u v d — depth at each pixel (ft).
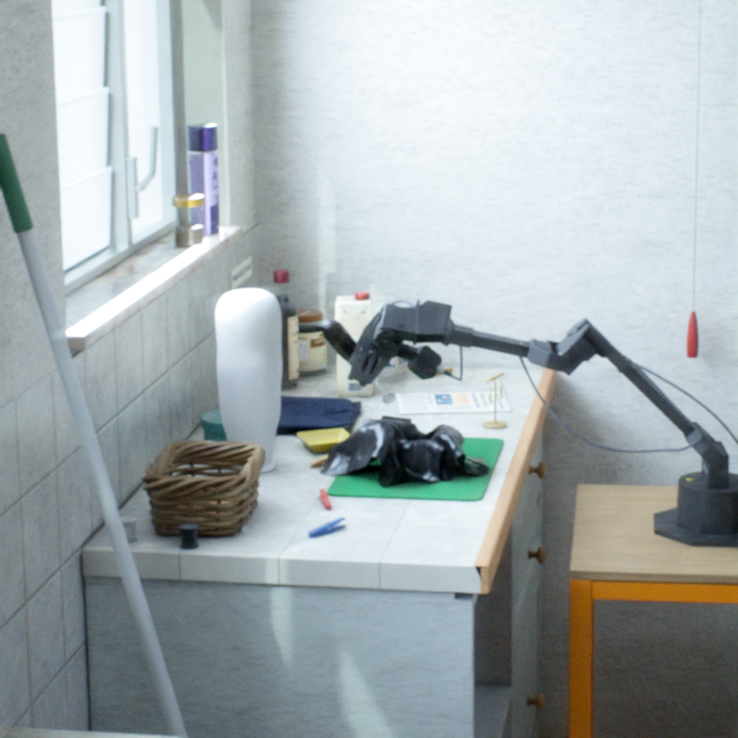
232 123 12.583
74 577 9.510
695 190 12.710
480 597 11.380
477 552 9.471
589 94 12.810
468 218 13.103
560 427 13.296
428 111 12.999
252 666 9.580
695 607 13.404
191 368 11.606
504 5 12.779
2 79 8.459
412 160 13.083
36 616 8.974
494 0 12.783
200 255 11.556
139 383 10.537
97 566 9.574
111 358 10.026
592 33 12.727
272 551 9.514
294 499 10.342
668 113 12.755
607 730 13.685
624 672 13.579
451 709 9.462
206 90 12.432
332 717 9.568
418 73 12.958
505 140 12.958
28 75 8.782
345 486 10.518
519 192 13.013
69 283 10.443
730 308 12.950
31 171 8.849
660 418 13.174
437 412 12.044
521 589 12.214
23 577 8.789
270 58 13.093
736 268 12.890
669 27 12.642
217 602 9.540
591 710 11.907
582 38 12.744
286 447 11.334
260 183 13.278
